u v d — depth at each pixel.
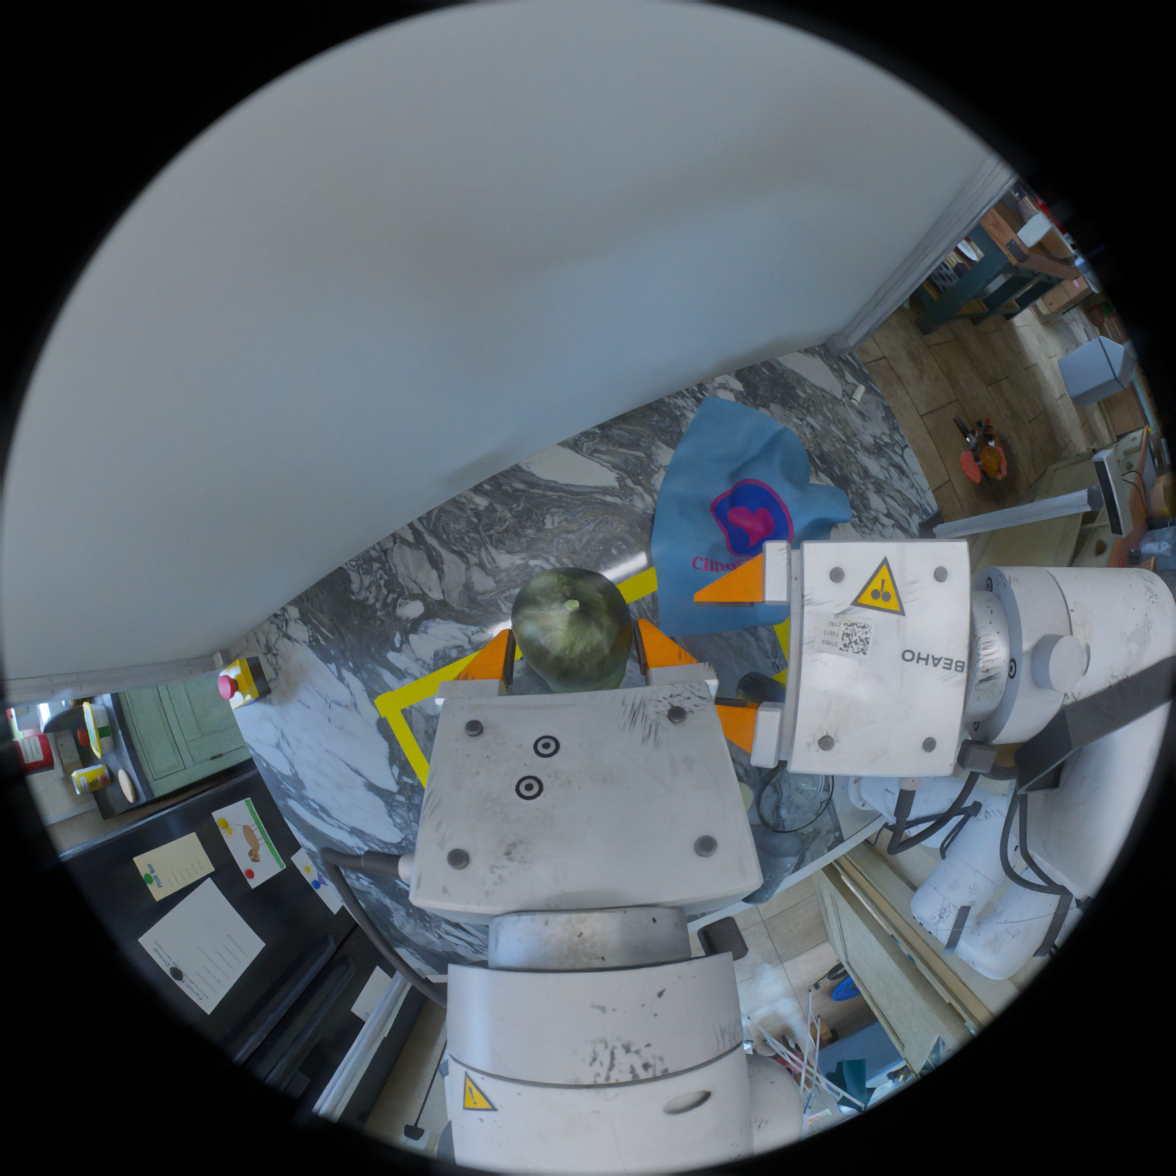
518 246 0.184
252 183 0.057
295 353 0.171
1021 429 1.237
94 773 0.357
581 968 0.059
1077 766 0.062
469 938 0.502
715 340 0.405
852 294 0.363
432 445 0.373
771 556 0.161
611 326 0.312
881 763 0.118
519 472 0.523
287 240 0.099
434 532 0.524
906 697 0.117
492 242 0.172
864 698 0.126
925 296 1.109
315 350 0.180
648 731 0.121
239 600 0.414
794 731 0.139
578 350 0.331
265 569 0.393
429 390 0.288
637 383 0.447
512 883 0.083
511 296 0.227
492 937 0.073
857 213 0.198
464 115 0.080
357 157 0.078
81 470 0.091
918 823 0.308
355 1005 0.505
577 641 0.152
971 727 0.114
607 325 0.308
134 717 0.492
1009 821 0.086
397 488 0.417
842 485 0.505
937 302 1.059
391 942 0.506
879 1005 0.597
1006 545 0.920
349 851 0.515
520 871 0.086
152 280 0.058
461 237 0.159
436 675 0.518
